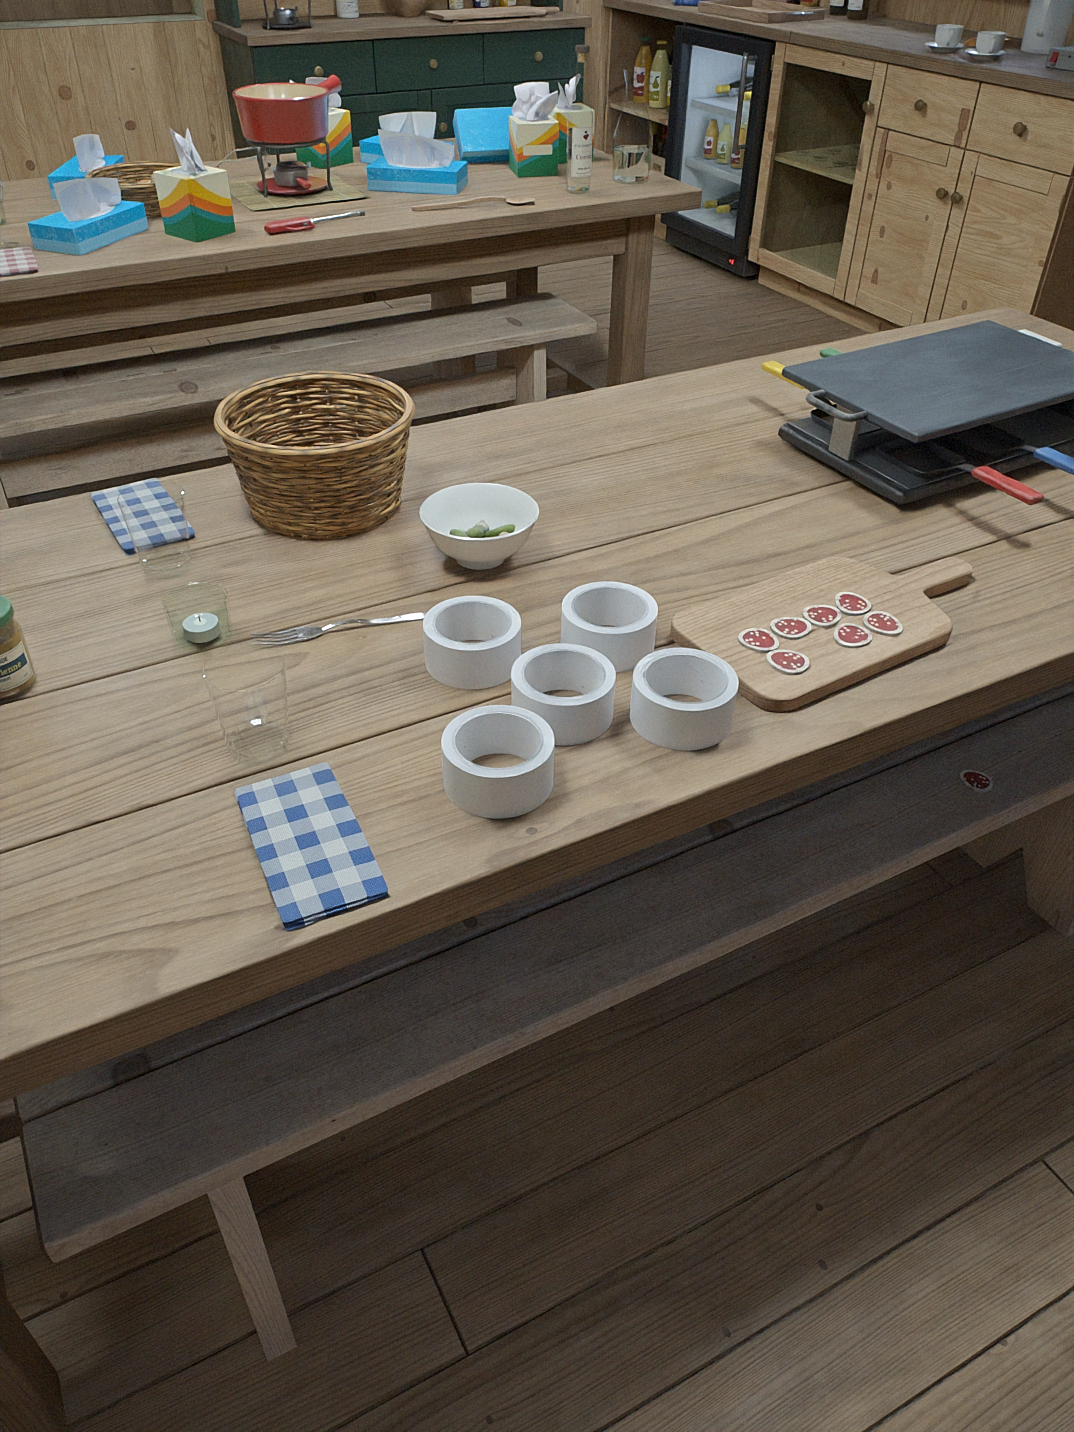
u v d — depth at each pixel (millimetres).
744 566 1280
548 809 951
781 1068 1604
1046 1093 1574
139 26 4075
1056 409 1581
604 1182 1464
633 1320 1326
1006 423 1532
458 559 1242
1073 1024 1668
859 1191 1456
